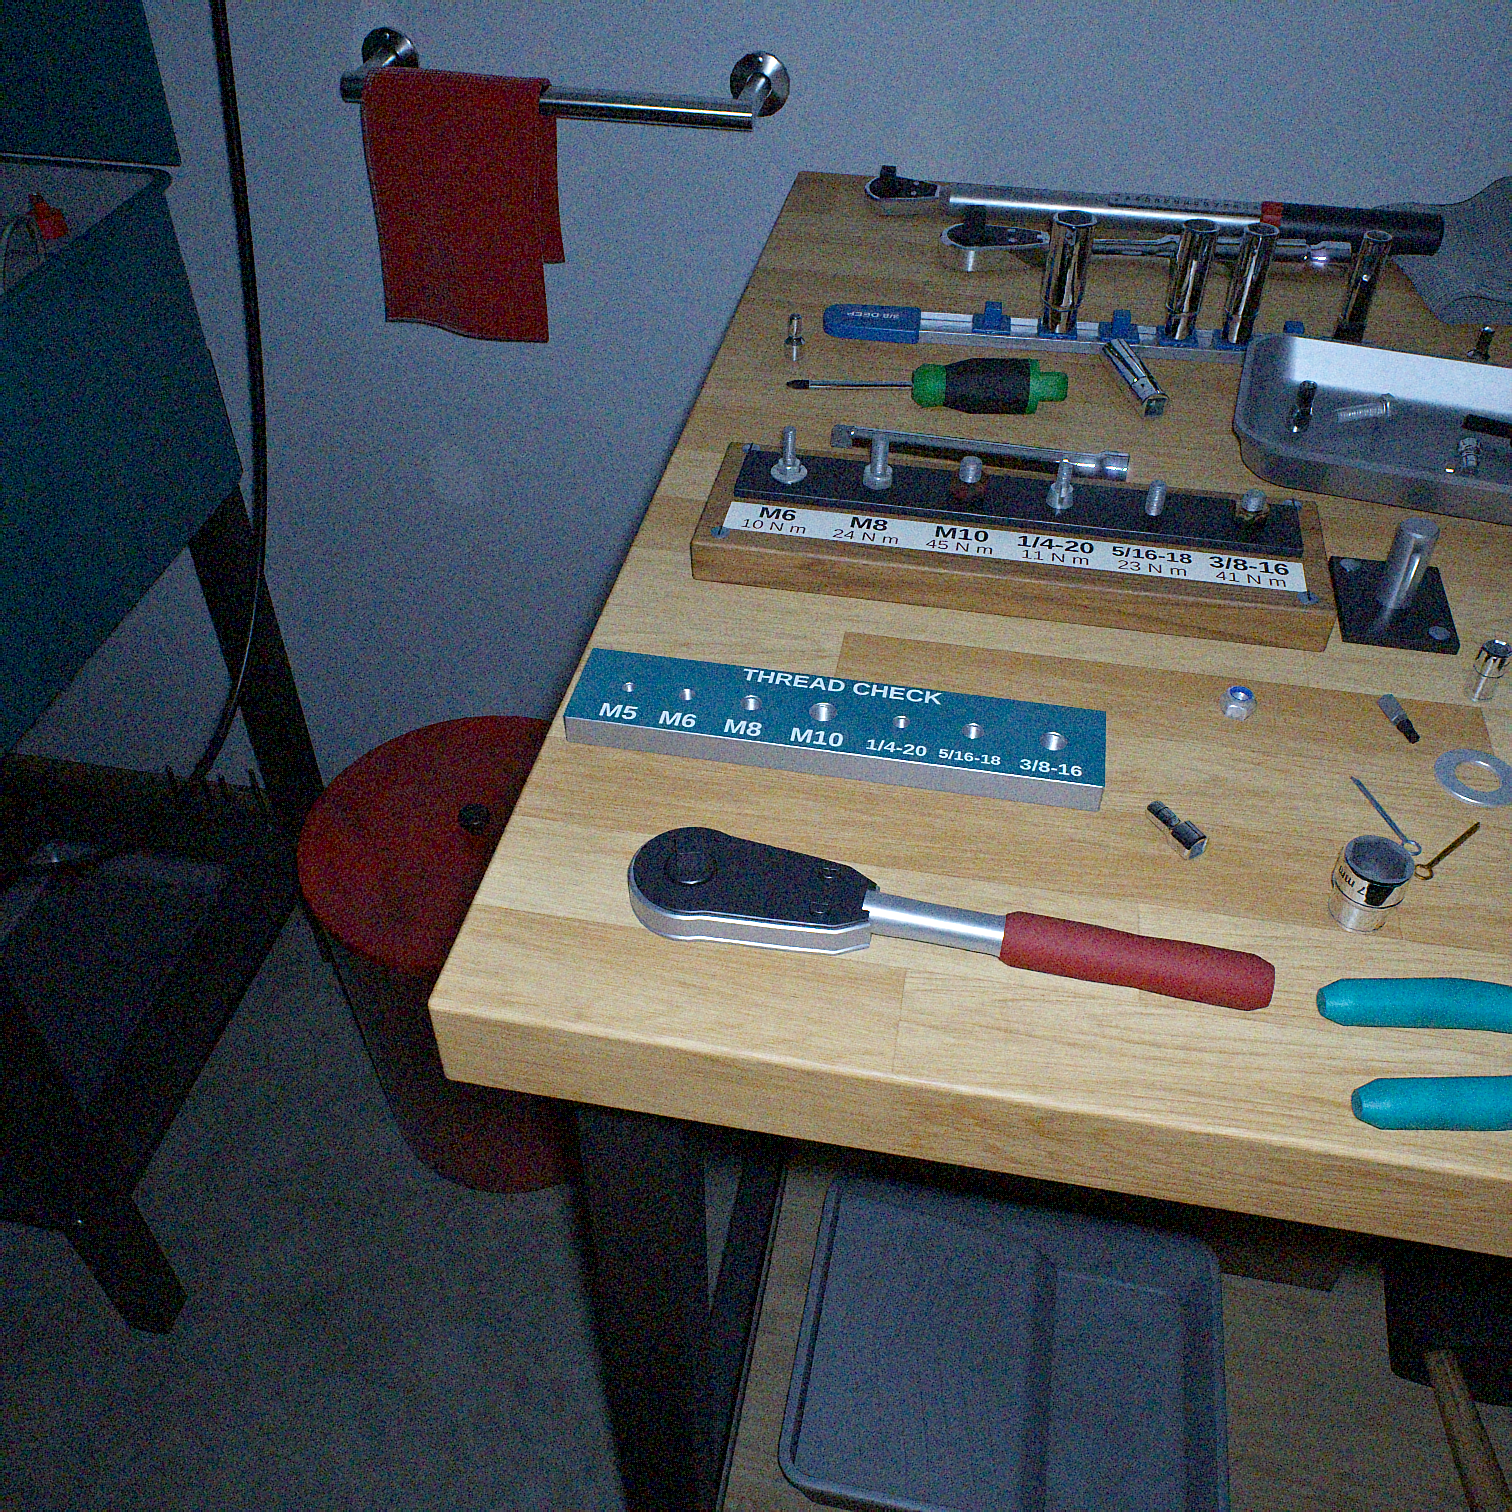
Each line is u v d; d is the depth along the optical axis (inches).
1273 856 20.55
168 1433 48.80
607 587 52.51
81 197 42.53
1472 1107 16.83
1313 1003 18.60
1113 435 29.34
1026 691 23.25
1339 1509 39.14
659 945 19.24
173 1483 47.61
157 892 56.41
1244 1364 42.10
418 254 41.46
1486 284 33.77
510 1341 51.26
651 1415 30.57
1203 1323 41.10
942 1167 41.51
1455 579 25.66
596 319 45.29
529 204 39.80
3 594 36.98
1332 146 37.88
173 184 44.86
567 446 48.70
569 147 41.72
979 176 40.10
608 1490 47.54
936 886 20.07
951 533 25.07
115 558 41.60
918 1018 18.38
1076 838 20.79
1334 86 36.91
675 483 27.85
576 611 53.56
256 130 43.15
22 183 42.58
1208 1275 41.63
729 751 21.72
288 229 45.17
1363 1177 17.25
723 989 18.70
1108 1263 43.49
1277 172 38.57
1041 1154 18.18
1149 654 23.99
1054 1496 39.23
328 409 49.50
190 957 54.14
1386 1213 17.66
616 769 21.80
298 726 55.13
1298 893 20.02
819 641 24.19
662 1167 23.56
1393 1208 17.56
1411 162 37.79
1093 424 29.67
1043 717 21.92
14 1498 47.22
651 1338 28.01
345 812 49.81
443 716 58.67
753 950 19.19
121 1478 47.71
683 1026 18.26
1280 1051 18.04
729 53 39.13
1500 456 28.30
